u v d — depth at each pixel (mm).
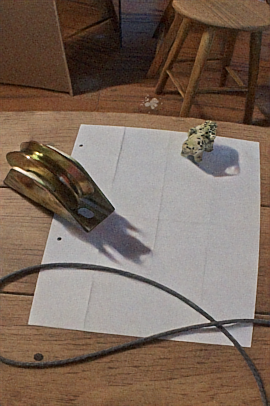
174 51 1146
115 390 325
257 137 383
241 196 364
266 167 374
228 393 323
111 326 336
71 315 338
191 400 322
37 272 349
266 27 821
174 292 338
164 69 1276
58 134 384
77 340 335
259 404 321
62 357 332
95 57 1388
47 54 1197
